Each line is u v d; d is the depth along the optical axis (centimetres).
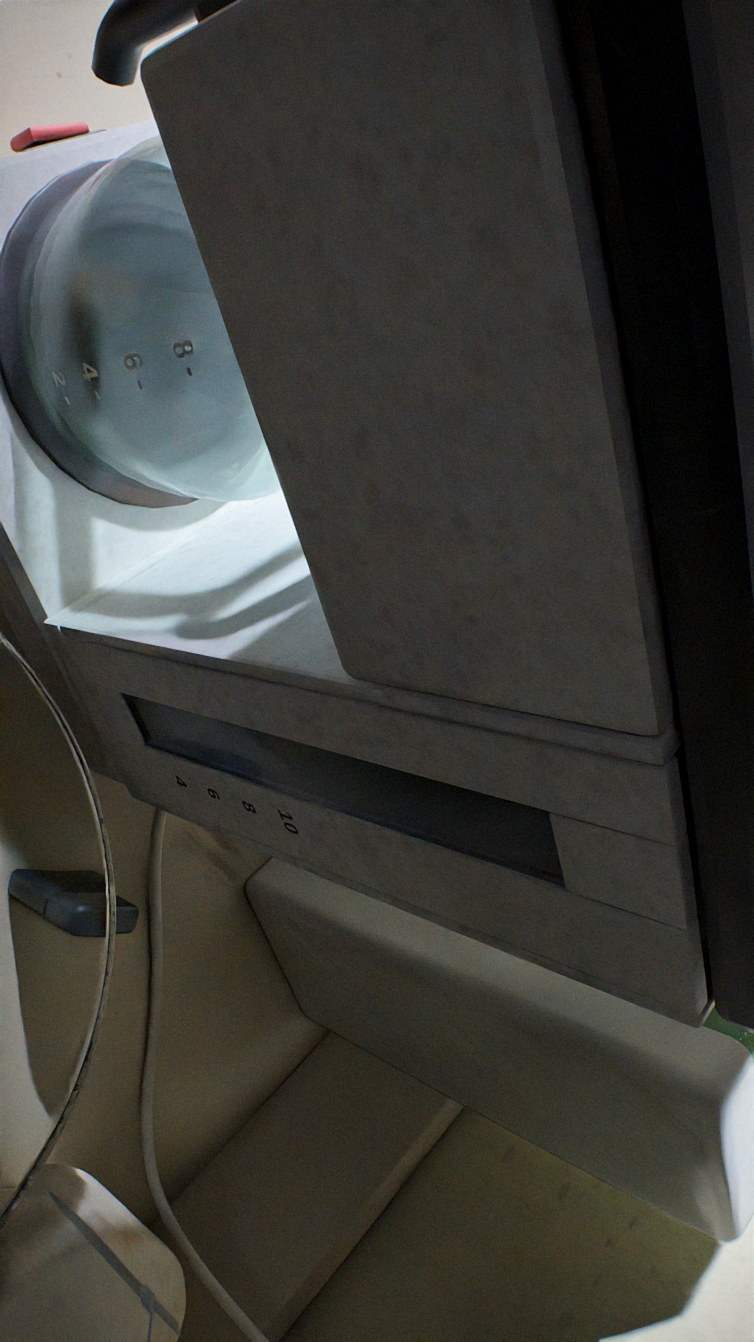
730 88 11.8
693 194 12.2
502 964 40.7
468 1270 45.4
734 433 13.8
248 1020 53.6
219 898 50.6
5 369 32.9
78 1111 45.9
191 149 17.4
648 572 16.6
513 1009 38.8
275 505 39.8
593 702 18.8
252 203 17.2
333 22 14.0
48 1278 34.5
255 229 17.6
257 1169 51.8
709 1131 33.8
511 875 24.2
